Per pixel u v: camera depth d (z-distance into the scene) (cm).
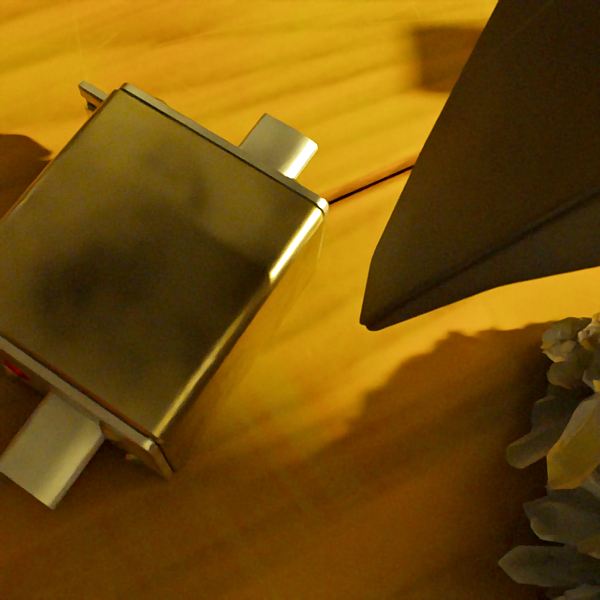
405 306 11.0
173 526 14.9
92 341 12.9
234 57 18.4
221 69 18.3
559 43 8.9
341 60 18.5
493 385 16.1
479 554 14.9
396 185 17.5
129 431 12.5
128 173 14.0
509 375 16.1
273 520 15.0
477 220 9.5
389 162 17.7
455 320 16.5
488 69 10.5
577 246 8.5
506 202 9.0
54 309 13.1
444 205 10.5
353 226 17.1
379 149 17.7
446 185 10.6
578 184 7.7
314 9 19.0
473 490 15.3
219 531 14.9
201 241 13.6
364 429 15.6
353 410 15.8
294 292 15.4
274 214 13.8
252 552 14.8
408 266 11.0
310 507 15.1
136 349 12.9
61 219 13.6
